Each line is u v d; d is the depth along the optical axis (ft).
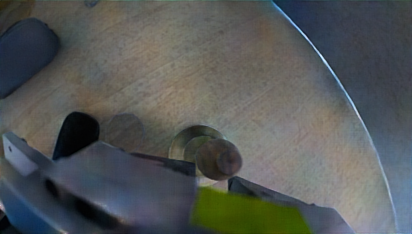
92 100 0.743
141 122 0.754
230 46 0.892
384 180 0.856
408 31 0.385
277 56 0.919
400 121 0.628
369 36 0.600
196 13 0.919
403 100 0.568
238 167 0.249
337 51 0.840
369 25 0.565
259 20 0.965
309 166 0.804
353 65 0.789
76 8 0.846
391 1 0.384
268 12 0.995
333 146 0.847
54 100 0.713
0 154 0.577
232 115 0.811
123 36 0.835
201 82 0.828
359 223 0.763
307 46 0.974
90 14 0.846
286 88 0.880
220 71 0.852
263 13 0.986
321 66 0.955
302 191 0.772
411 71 0.461
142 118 0.758
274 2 1.011
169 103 0.788
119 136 0.728
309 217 0.178
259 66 0.887
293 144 0.818
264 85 0.866
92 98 0.745
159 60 0.827
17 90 0.681
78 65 0.770
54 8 0.830
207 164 0.279
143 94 0.782
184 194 0.168
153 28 0.865
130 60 0.810
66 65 0.760
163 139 0.751
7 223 0.229
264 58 0.903
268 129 0.818
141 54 0.823
